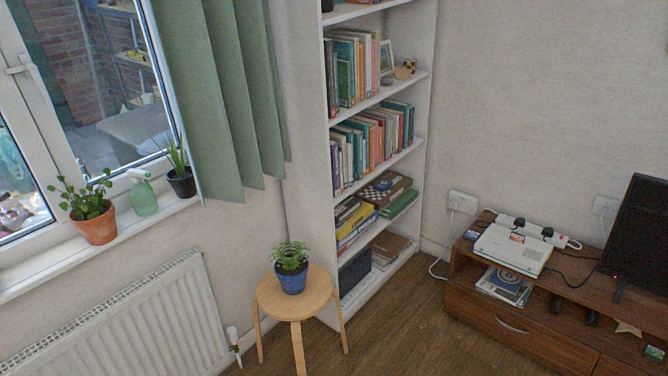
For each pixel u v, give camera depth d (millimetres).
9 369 1136
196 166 1347
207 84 1164
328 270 1887
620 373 1610
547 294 1895
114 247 1335
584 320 1768
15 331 1188
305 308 1638
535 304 1850
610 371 1634
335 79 1496
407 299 2242
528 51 1685
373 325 2109
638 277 1555
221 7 1131
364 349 1994
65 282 1251
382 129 1852
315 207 1736
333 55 1448
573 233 1903
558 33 1591
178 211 1477
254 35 1240
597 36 1517
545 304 1848
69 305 1283
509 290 1887
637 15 1421
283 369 1925
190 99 1217
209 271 1683
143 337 1434
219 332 1715
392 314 2162
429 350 1974
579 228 1875
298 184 1741
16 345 1203
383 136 1880
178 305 1503
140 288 1366
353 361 1943
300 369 1720
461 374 1865
